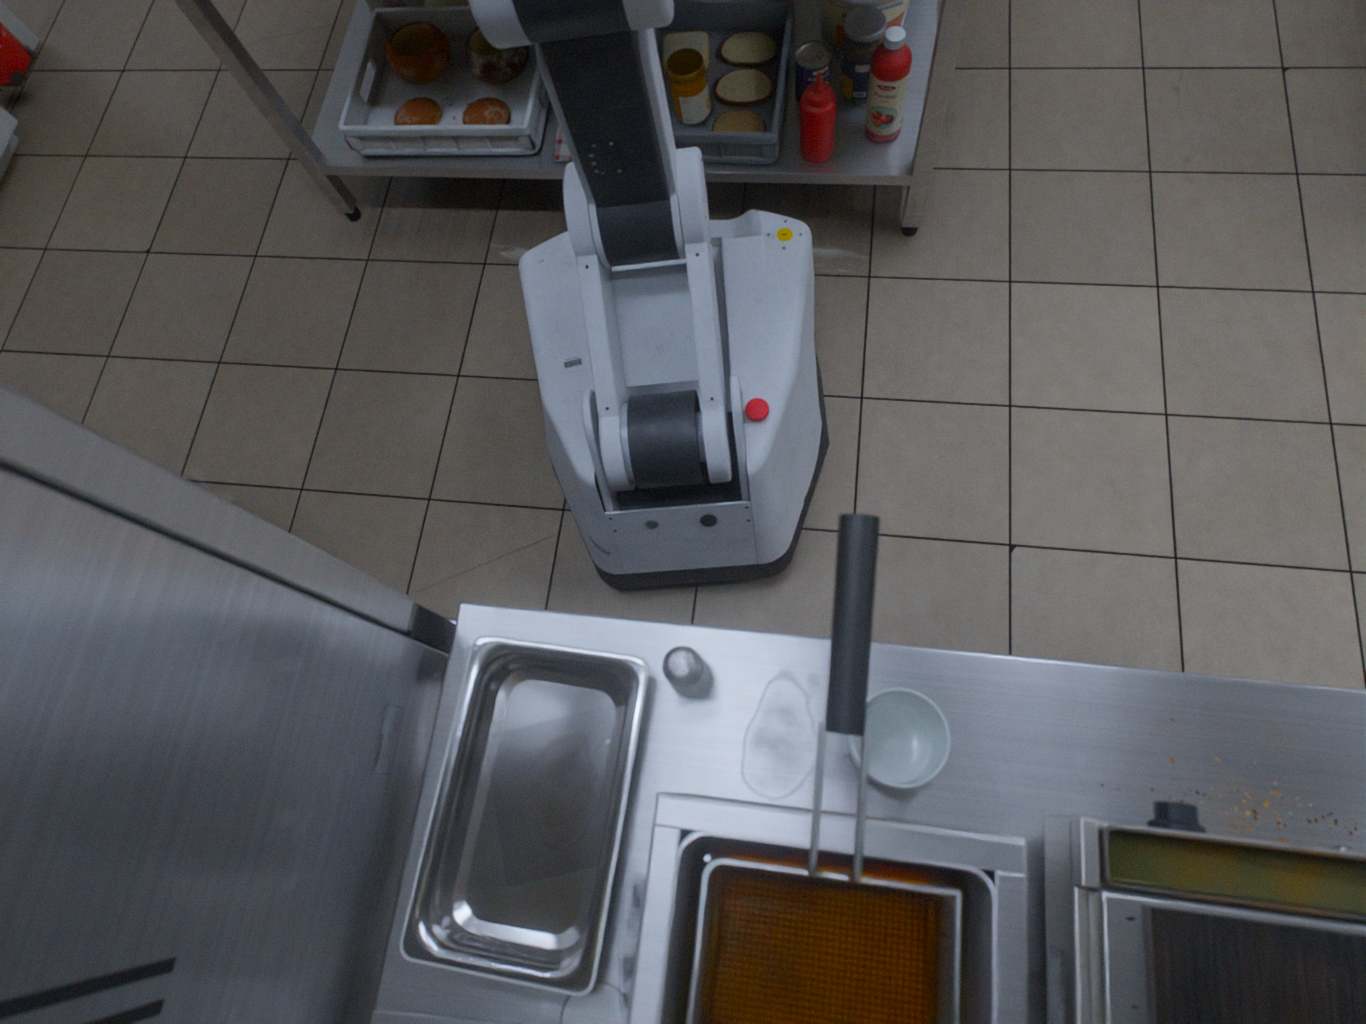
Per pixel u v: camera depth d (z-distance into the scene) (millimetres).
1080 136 1932
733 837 522
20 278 2163
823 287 1877
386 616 708
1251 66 1942
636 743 697
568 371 1444
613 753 728
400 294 2006
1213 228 1814
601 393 1291
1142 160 1891
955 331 1803
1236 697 688
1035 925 651
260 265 2085
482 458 1834
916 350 1799
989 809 682
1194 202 1841
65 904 410
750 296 1451
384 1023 672
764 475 1376
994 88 2006
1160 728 687
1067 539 1627
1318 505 1593
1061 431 1701
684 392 1331
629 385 1391
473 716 729
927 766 676
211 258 2111
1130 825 587
